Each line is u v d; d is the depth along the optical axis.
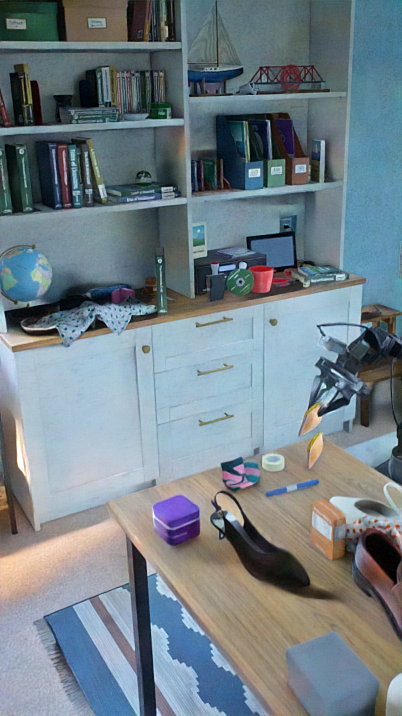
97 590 2.457
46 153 2.576
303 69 3.067
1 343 2.644
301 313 3.106
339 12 2.975
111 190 2.790
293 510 1.559
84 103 2.719
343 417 3.428
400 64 3.499
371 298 3.894
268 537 1.469
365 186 3.629
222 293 2.929
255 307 2.963
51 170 2.564
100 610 2.355
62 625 2.294
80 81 2.710
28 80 2.431
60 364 2.614
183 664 2.125
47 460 2.711
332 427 3.502
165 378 2.851
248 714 1.950
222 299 2.941
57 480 2.760
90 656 2.165
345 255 3.706
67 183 2.592
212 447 3.093
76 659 2.155
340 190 3.196
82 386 2.687
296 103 3.246
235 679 2.066
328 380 1.539
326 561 1.390
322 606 1.271
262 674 1.128
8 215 2.529
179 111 2.724
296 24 3.121
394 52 3.459
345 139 3.101
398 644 1.180
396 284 3.955
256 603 1.283
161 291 2.730
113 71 2.668
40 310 2.788
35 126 2.445
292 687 1.091
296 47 3.156
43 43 2.373
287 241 3.320
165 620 2.302
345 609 1.262
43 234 2.855
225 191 2.938
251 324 2.990
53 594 2.444
